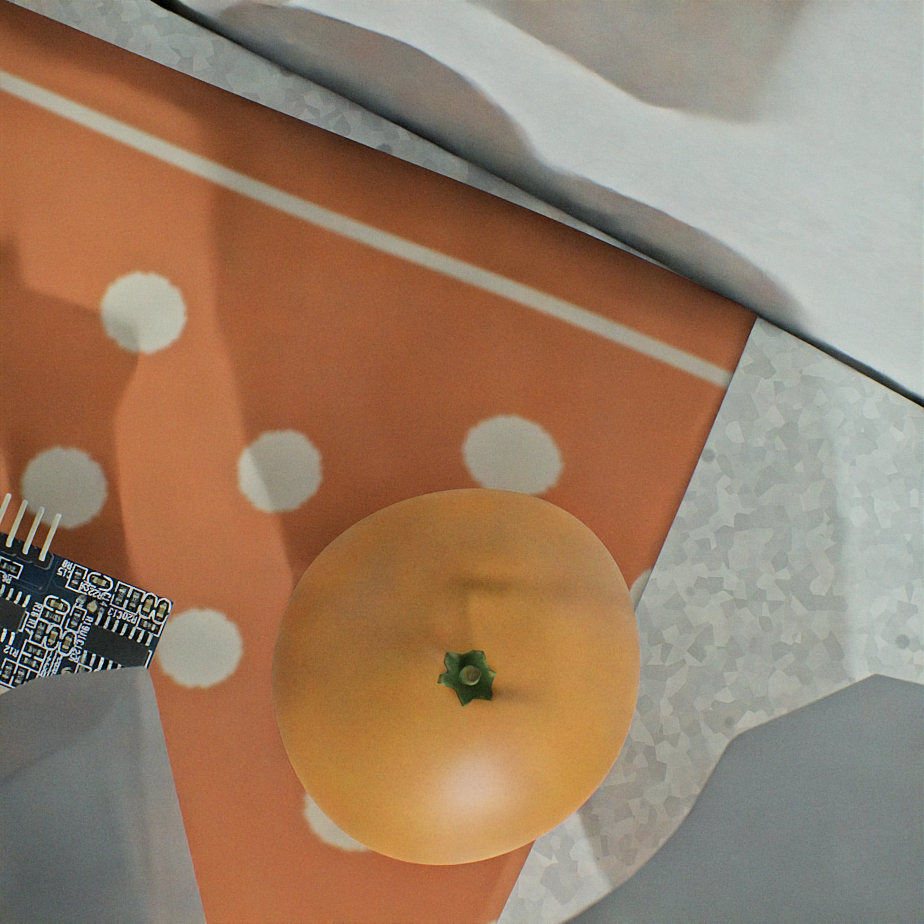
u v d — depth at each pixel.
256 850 0.268
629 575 0.281
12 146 0.277
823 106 0.218
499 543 0.233
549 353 0.283
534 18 0.234
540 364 0.282
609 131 0.257
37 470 0.272
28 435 0.272
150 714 0.188
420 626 0.228
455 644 0.227
